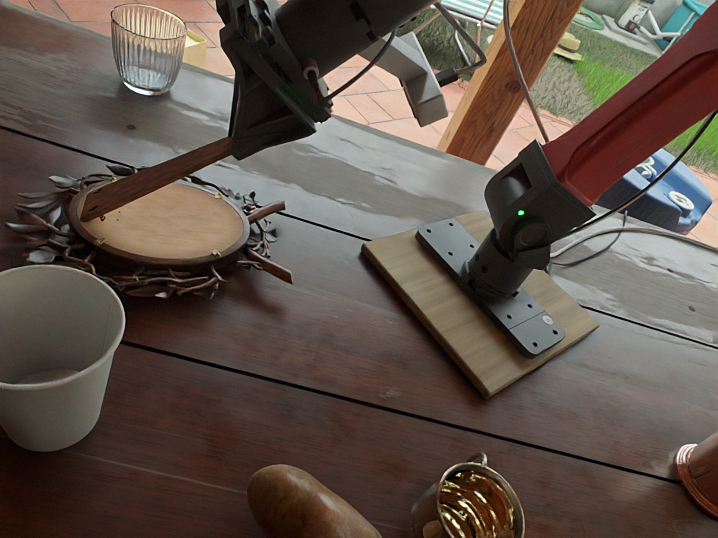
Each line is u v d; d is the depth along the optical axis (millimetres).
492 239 569
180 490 377
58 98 619
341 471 425
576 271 726
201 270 497
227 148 456
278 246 573
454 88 3012
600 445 532
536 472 484
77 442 376
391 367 512
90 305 355
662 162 1474
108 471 370
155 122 647
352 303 552
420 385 509
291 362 479
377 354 518
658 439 563
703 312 761
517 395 541
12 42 662
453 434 483
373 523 405
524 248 523
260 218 565
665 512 501
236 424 423
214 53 2404
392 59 412
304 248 584
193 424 412
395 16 368
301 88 388
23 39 674
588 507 477
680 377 645
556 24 1503
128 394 411
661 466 539
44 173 535
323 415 453
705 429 597
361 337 525
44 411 314
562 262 729
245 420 428
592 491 490
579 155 472
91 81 661
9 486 345
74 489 356
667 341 686
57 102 614
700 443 537
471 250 643
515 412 525
